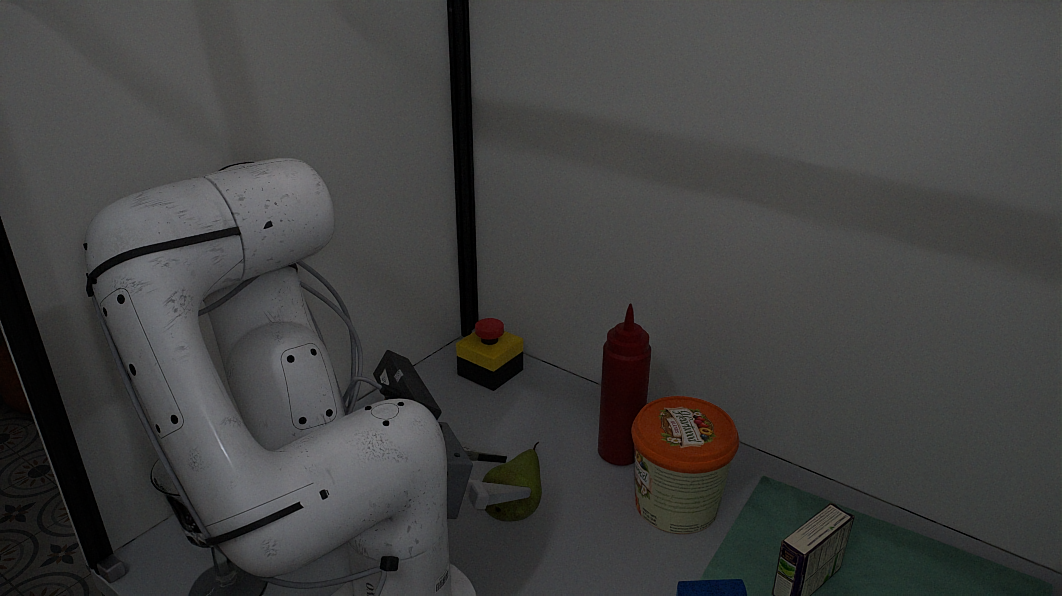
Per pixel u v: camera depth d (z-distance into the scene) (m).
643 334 0.930
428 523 0.610
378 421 0.581
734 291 0.948
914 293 0.822
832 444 0.949
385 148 1.004
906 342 0.847
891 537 0.885
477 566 0.846
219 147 0.819
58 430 0.755
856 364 0.891
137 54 0.726
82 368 0.772
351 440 0.564
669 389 1.066
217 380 0.528
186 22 0.754
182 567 0.842
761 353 0.959
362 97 0.951
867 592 0.819
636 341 0.915
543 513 0.915
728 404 1.017
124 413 0.822
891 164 0.787
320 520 0.532
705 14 0.841
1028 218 0.734
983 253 0.768
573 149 1.009
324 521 0.534
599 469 0.981
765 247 0.903
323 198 0.600
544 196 1.067
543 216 1.081
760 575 0.837
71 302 0.745
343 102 0.930
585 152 1.000
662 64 0.892
